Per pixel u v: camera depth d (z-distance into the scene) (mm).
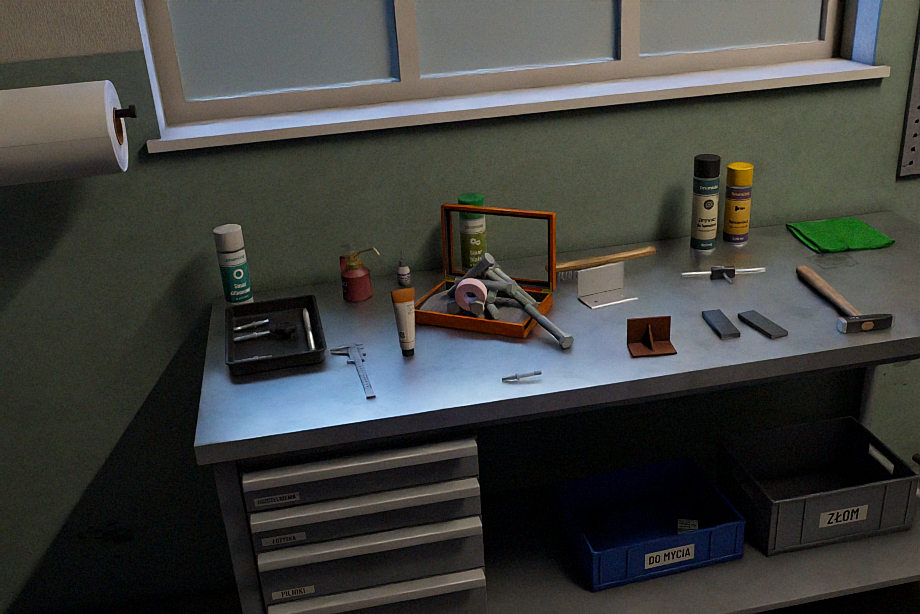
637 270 2272
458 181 2289
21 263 2162
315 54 2280
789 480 2587
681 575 2270
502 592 2254
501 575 2310
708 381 1809
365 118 2171
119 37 2011
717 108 2344
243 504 1761
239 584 1833
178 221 2194
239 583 1832
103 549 2514
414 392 1781
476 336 1989
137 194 2150
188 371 2353
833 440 2588
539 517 2514
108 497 2453
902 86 2420
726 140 2384
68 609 2570
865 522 2330
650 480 2524
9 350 2240
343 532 1822
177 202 2176
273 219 2237
